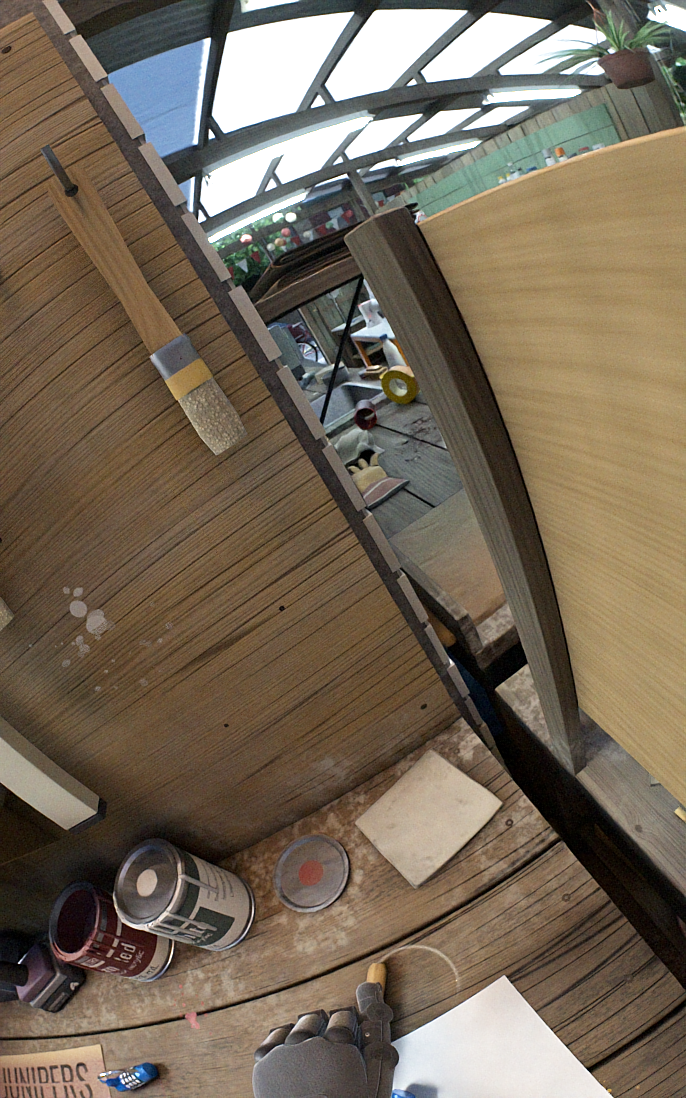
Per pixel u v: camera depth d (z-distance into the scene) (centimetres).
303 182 343.9
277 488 32.0
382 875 38.8
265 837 47.9
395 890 36.9
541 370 15.7
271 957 34.8
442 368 18.9
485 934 29.6
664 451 12.3
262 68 150.7
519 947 27.3
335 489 38.6
